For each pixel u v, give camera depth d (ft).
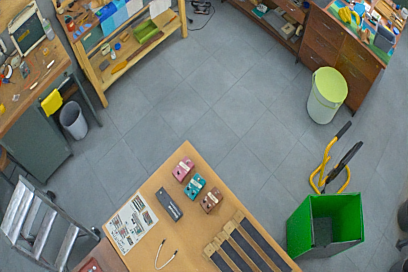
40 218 7.162
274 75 9.259
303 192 7.550
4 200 7.320
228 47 9.788
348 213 5.993
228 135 8.336
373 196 7.375
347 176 7.696
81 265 4.142
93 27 6.512
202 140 8.277
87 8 6.736
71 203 7.422
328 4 7.276
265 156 8.038
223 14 10.538
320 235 6.959
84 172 7.849
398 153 7.944
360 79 7.375
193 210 4.607
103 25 6.713
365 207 7.249
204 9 10.435
